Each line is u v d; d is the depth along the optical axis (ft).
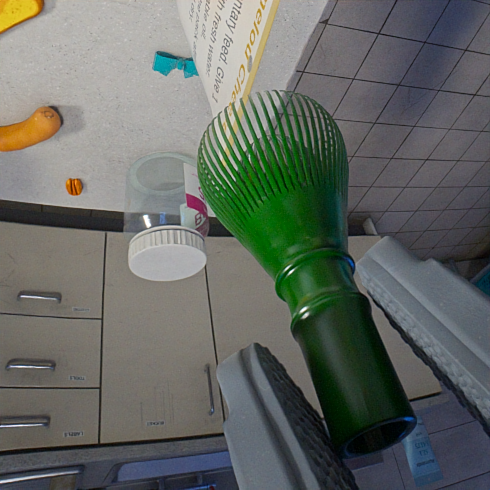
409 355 5.288
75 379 4.014
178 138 1.587
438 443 5.936
